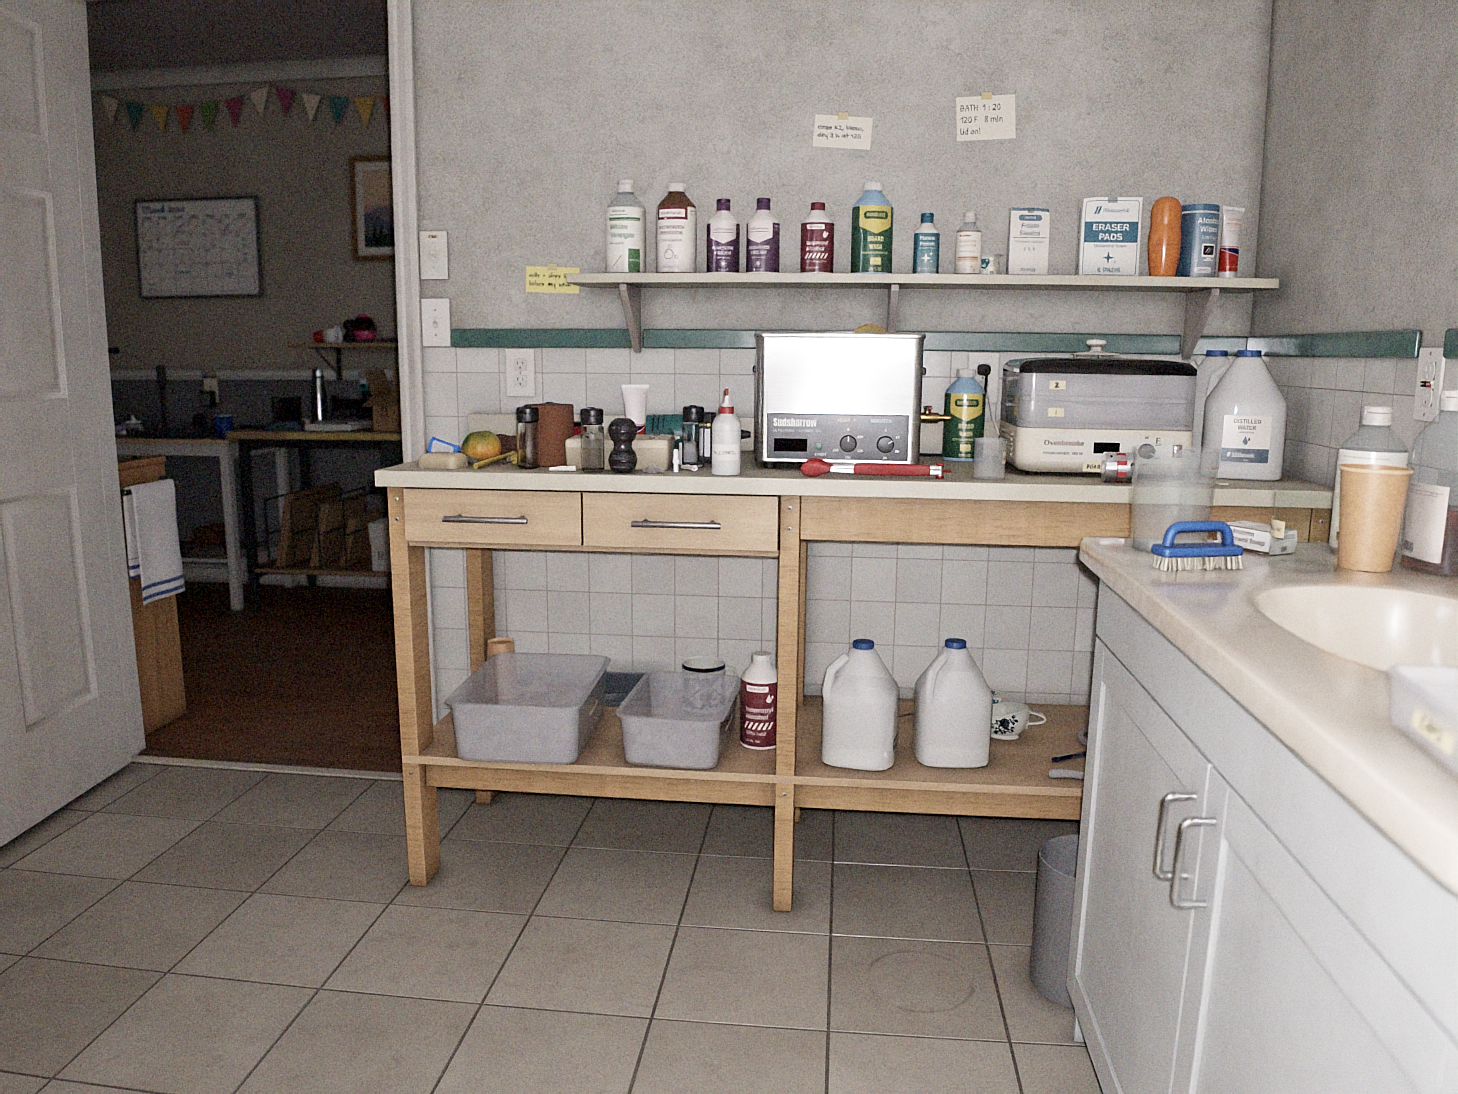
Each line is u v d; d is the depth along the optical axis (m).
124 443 4.464
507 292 2.493
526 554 2.603
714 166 2.391
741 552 2.015
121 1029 1.706
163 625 3.129
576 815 2.577
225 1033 1.708
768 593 2.555
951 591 2.506
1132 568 1.345
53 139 2.444
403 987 1.855
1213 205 2.160
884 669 2.126
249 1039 1.695
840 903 2.170
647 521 1.959
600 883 2.244
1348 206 1.860
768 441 2.086
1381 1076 0.726
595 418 1.990
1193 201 2.293
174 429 4.600
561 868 2.308
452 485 2.017
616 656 2.626
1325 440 1.944
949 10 2.277
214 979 1.859
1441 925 0.653
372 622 4.392
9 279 2.318
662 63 2.362
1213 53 2.233
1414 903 0.686
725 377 2.474
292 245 4.788
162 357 4.954
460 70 2.412
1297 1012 0.870
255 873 2.254
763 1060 1.674
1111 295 2.348
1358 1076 0.759
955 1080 1.625
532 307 2.493
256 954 1.944
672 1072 1.642
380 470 2.030
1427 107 1.590
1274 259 2.195
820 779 2.075
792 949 1.997
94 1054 1.639
